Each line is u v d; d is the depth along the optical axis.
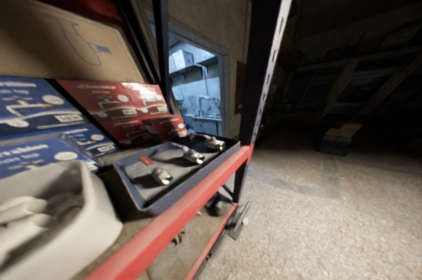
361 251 0.737
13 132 0.214
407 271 0.647
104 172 0.257
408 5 2.061
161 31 0.301
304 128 3.018
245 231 0.883
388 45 2.300
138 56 0.417
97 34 0.251
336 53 2.743
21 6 0.181
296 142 2.465
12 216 0.116
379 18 2.286
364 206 1.023
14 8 0.178
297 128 3.128
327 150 1.963
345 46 2.728
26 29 0.191
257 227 0.906
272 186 1.306
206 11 0.719
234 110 1.615
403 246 0.750
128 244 0.123
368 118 3.198
